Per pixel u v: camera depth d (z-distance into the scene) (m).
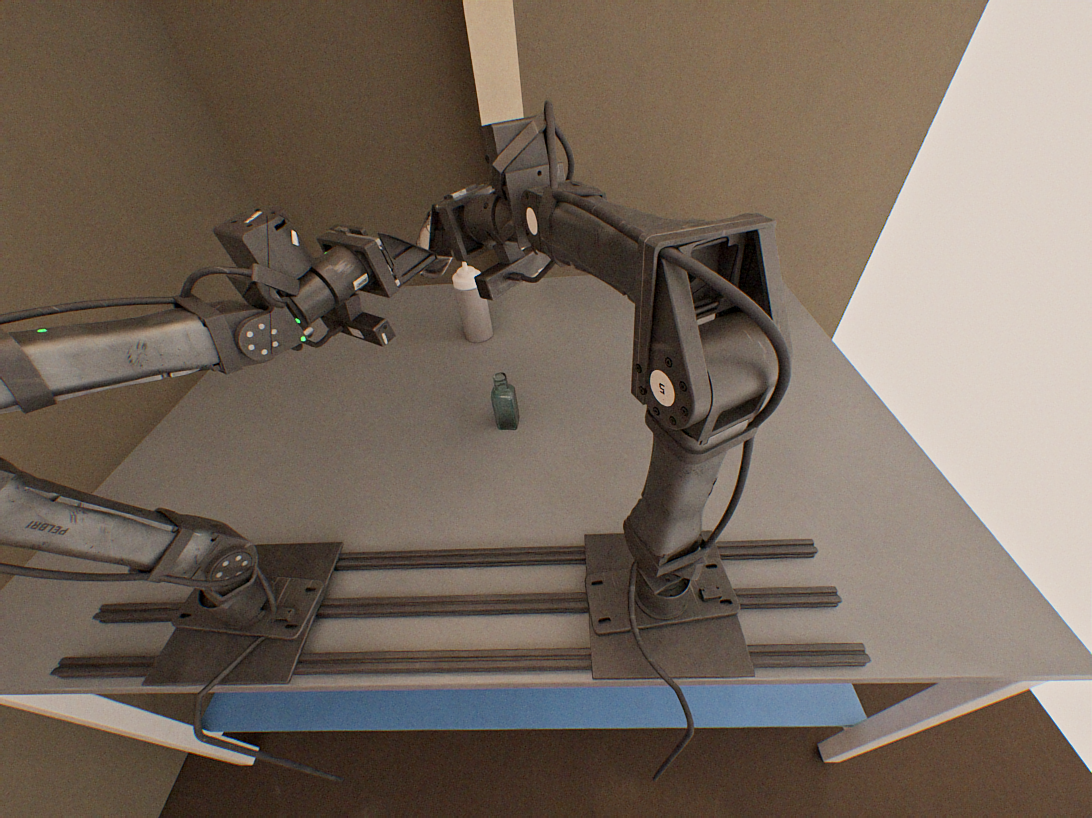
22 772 0.783
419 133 1.413
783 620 0.551
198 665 0.535
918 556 0.600
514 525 0.679
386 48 1.263
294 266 0.465
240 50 1.253
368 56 1.274
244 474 0.796
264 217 0.441
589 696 0.960
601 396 0.887
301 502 0.741
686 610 0.534
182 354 0.404
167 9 1.188
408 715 0.957
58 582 0.660
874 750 1.034
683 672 0.494
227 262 1.380
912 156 1.313
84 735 0.885
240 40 1.238
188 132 1.265
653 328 0.274
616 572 0.575
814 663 0.502
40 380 0.329
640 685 0.526
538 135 0.435
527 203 0.434
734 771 1.024
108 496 0.780
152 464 0.831
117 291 1.022
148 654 0.574
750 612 0.561
